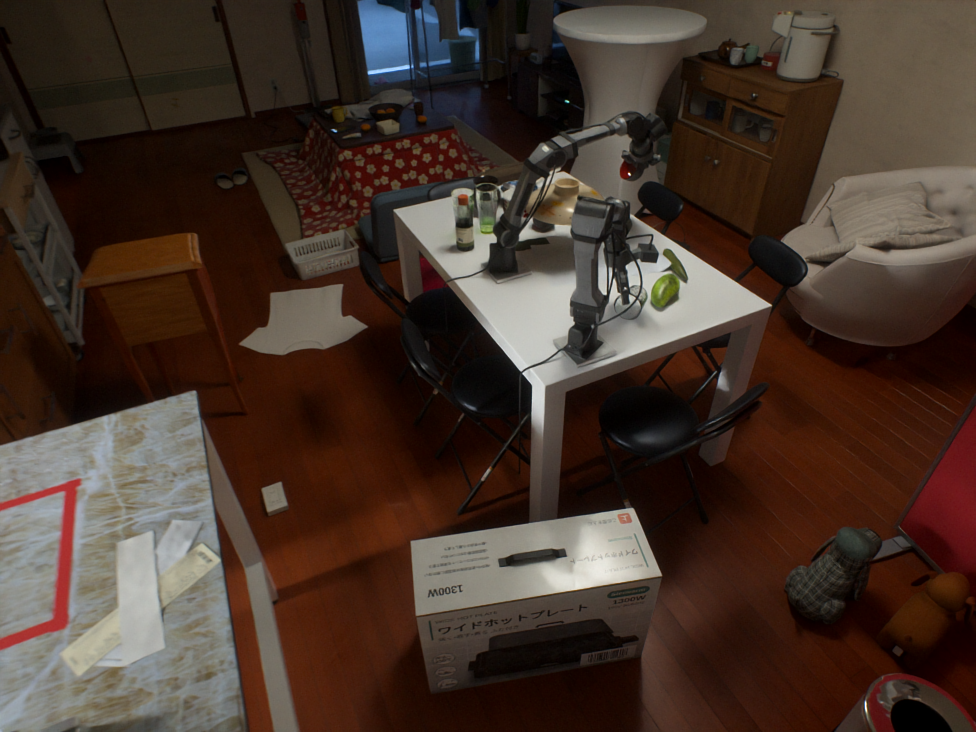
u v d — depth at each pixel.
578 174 3.799
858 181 2.855
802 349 2.838
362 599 1.928
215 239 3.838
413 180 4.194
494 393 1.987
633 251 1.780
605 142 3.560
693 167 3.839
